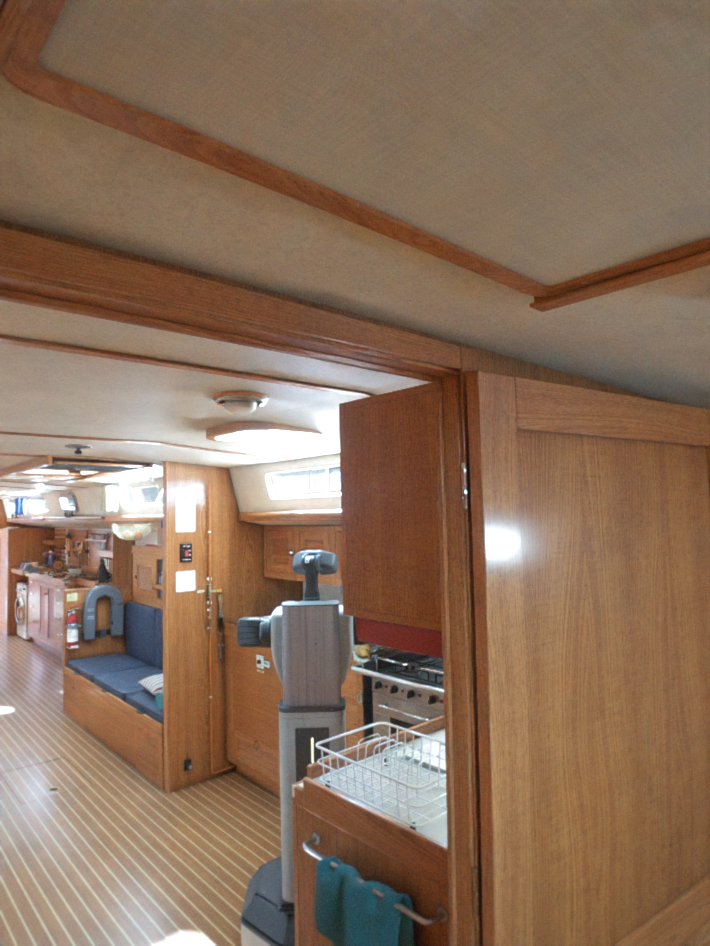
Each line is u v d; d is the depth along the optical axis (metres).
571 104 0.413
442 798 1.431
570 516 1.155
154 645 4.783
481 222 0.590
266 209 0.594
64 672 4.860
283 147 0.461
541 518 1.107
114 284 0.661
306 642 2.069
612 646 1.199
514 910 0.979
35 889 2.464
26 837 2.890
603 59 0.369
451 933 1.009
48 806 3.221
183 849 2.799
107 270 0.656
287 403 1.922
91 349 1.241
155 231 0.633
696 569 1.410
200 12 0.329
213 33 0.345
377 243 0.676
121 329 1.123
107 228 0.622
